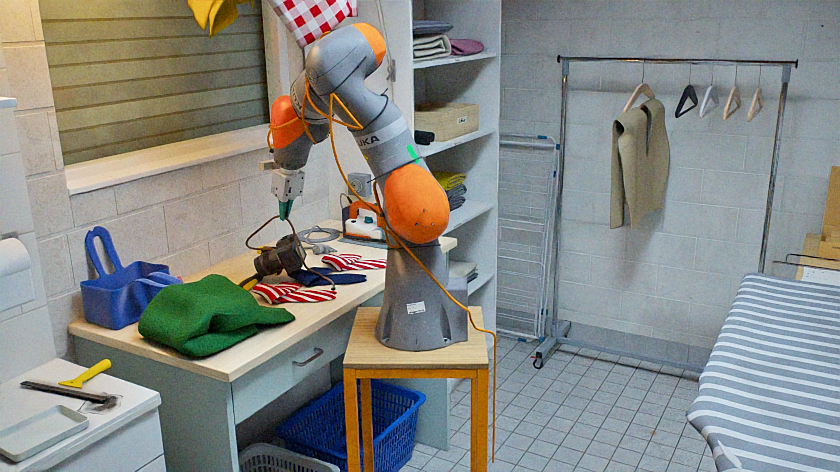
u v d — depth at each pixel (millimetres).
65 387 1783
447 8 3394
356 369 1889
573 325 3955
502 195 3970
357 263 2468
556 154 3758
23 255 1717
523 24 3665
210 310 1842
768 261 3383
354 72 1748
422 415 3015
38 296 1898
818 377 1692
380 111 1794
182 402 1896
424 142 3018
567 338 3754
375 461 2679
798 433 1475
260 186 2662
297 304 2161
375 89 2782
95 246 2096
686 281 3595
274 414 2912
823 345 1848
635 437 3082
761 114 3237
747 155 3310
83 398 1757
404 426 2825
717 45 3254
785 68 2932
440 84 3514
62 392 1768
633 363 3711
